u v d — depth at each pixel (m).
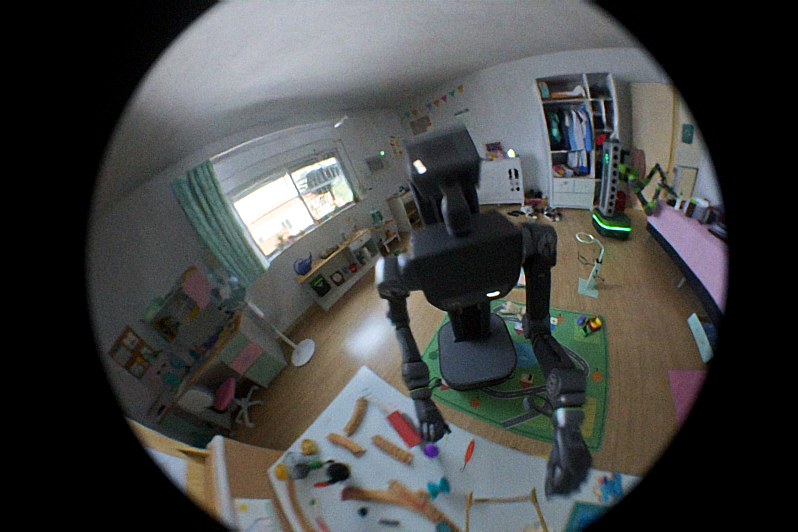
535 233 0.326
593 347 0.587
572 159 1.538
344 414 0.445
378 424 0.396
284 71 0.643
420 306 1.568
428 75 1.623
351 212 2.525
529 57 0.927
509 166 2.212
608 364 0.446
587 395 0.412
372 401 0.470
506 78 1.405
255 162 1.295
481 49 0.947
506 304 1.212
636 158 0.719
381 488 0.200
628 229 0.854
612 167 0.750
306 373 1.250
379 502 0.159
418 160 0.245
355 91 1.587
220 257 0.960
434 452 0.263
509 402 0.641
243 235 1.139
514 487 0.121
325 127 1.877
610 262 0.920
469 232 0.367
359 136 2.366
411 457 0.277
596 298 0.806
